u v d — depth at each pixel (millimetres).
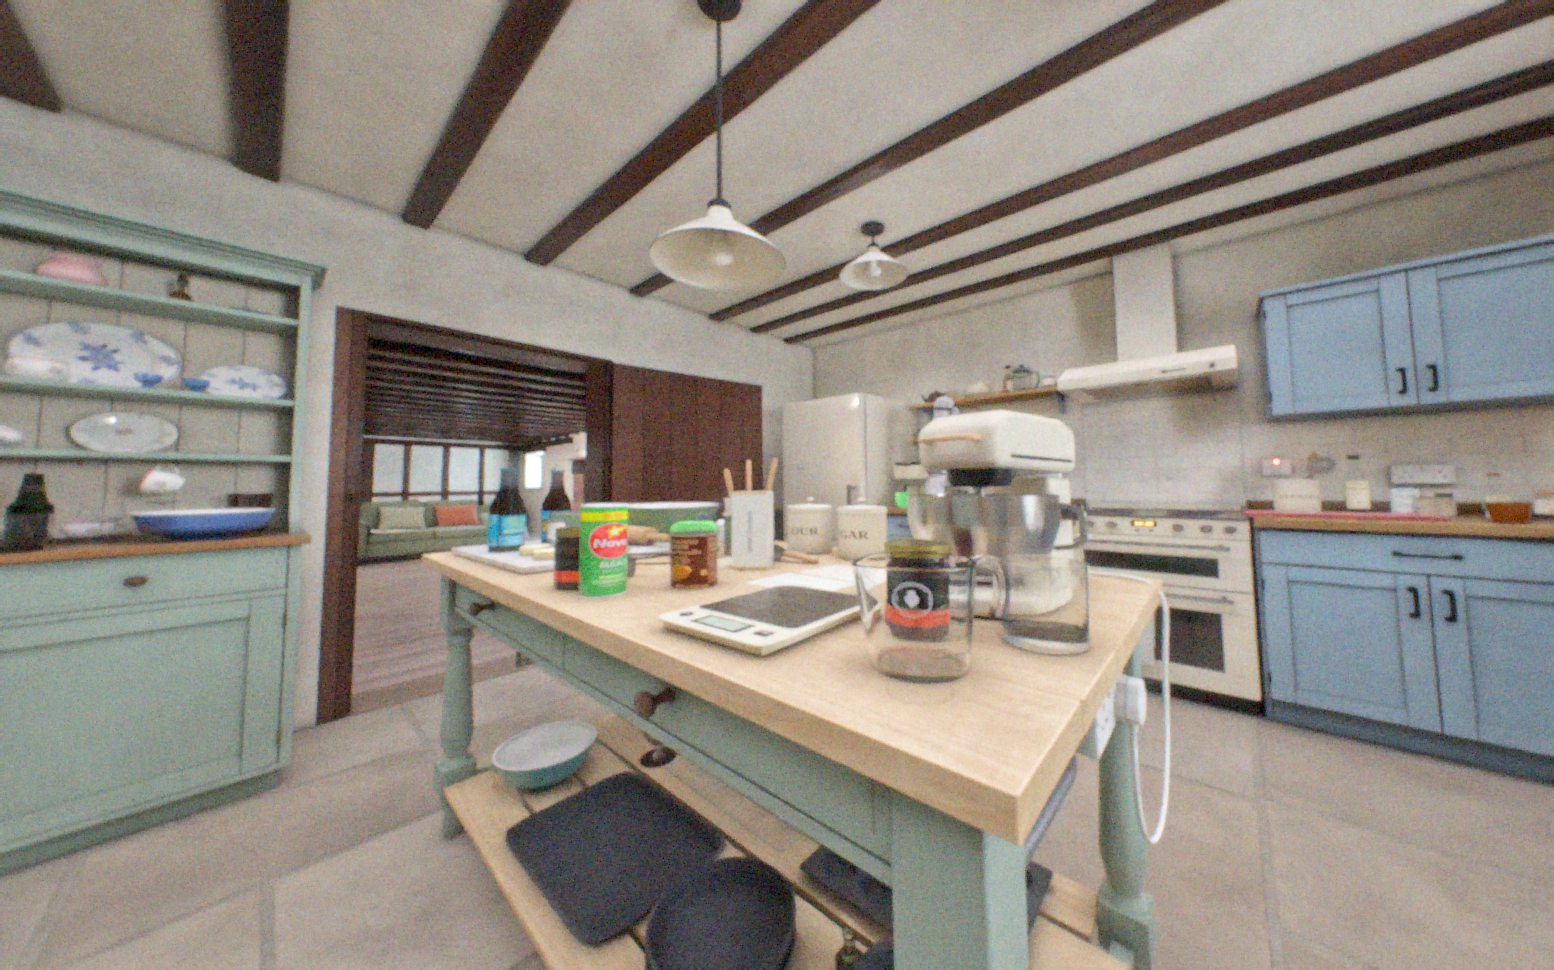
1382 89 1324
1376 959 810
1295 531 1562
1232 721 1620
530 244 2125
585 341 2421
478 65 1224
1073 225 1968
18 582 1024
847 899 766
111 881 996
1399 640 1415
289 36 1141
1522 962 803
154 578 1153
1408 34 1161
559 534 745
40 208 1185
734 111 1349
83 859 1057
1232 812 1173
